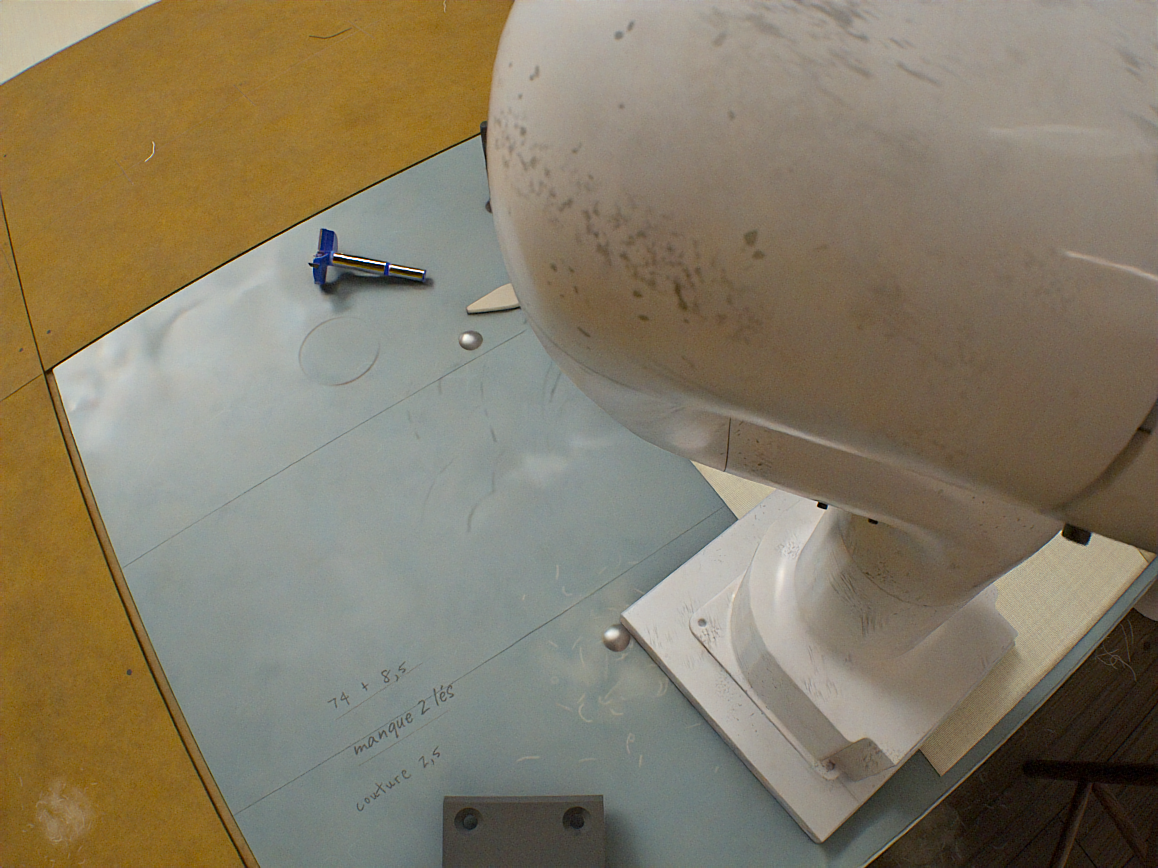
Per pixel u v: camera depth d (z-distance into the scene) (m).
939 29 0.069
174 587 0.541
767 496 0.551
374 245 0.673
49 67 0.840
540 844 0.445
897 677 0.418
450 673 0.514
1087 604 0.517
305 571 0.546
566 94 0.086
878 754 0.407
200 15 0.859
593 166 0.087
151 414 0.605
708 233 0.084
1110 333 0.073
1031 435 0.084
